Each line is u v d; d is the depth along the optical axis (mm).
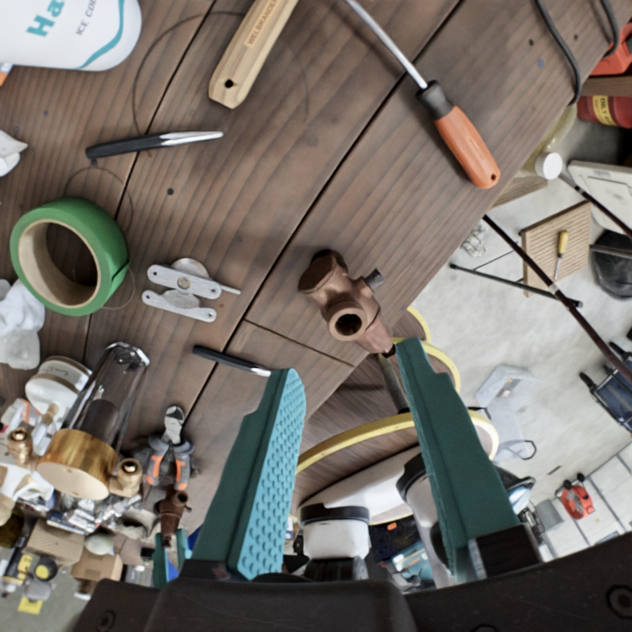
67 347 275
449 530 53
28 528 579
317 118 201
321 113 200
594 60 182
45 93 152
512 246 809
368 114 204
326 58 178
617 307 1821
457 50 180
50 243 214
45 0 67
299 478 578
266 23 149
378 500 597
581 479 4245
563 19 164
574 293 1649
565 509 4333
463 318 1604
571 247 836
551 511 4621
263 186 224
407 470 530
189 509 445
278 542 78
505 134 220
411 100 200
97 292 211
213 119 191
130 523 533
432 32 171
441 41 175
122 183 202
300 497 635
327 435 879
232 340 301
